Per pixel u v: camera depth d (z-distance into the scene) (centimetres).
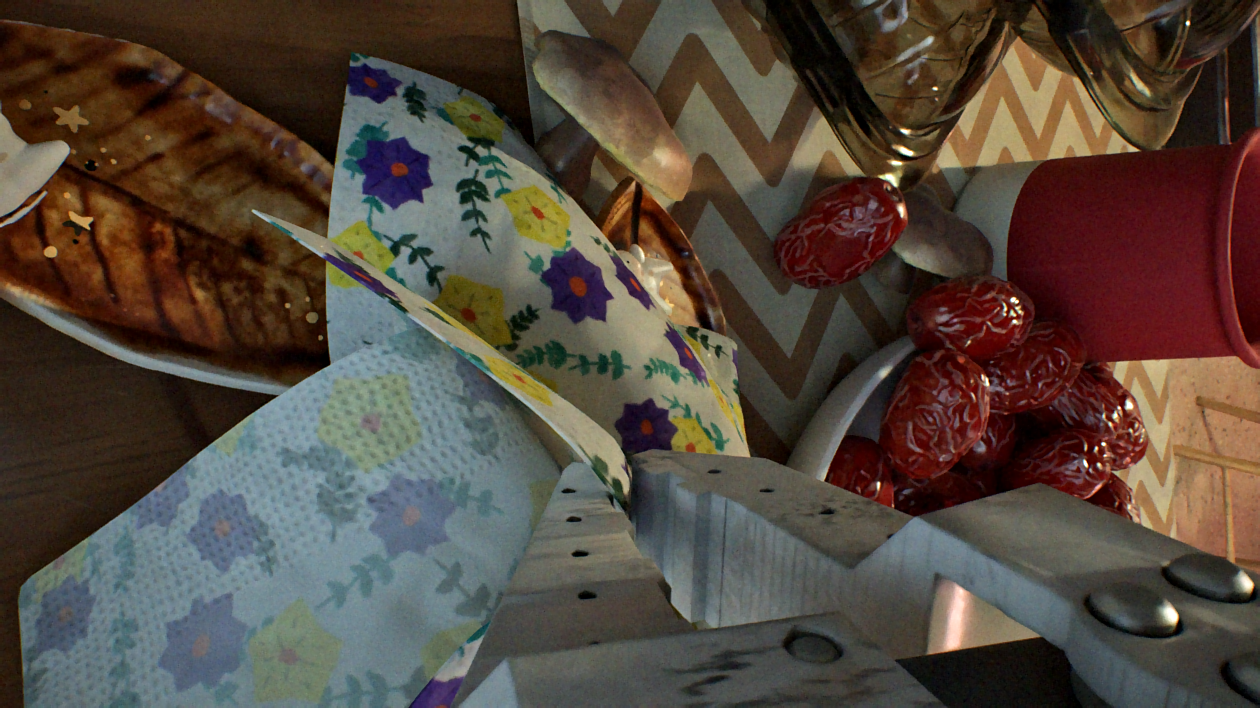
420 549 15.3
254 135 19.8
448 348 16.4
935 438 28.0
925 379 27.7
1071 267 33.6
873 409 33.8
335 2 21.4
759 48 30.4
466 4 23.6
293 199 20.4
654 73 27.5
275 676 14.7
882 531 10.0
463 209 19.8
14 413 17.6
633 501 13.2
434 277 19.7
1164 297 31.7
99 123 18.0
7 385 17.5
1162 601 6.5
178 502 16.7
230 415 20.1
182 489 16.7
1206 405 252.2
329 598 15.0
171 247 18.9
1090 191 33.7
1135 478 50.5
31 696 16.2
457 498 15.6
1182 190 31.3
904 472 29.6
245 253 19.8
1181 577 7.0
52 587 17.2
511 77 24.5
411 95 20.7
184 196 19.0
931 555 7.9
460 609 15.1
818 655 6.6
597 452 11.8
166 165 18.8
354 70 20.5
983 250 31.4
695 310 28.2
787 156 31.5
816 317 32.6
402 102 20.4
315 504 15.6
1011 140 41.1
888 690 6.2
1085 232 33.3
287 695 14.5
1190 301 31.2
